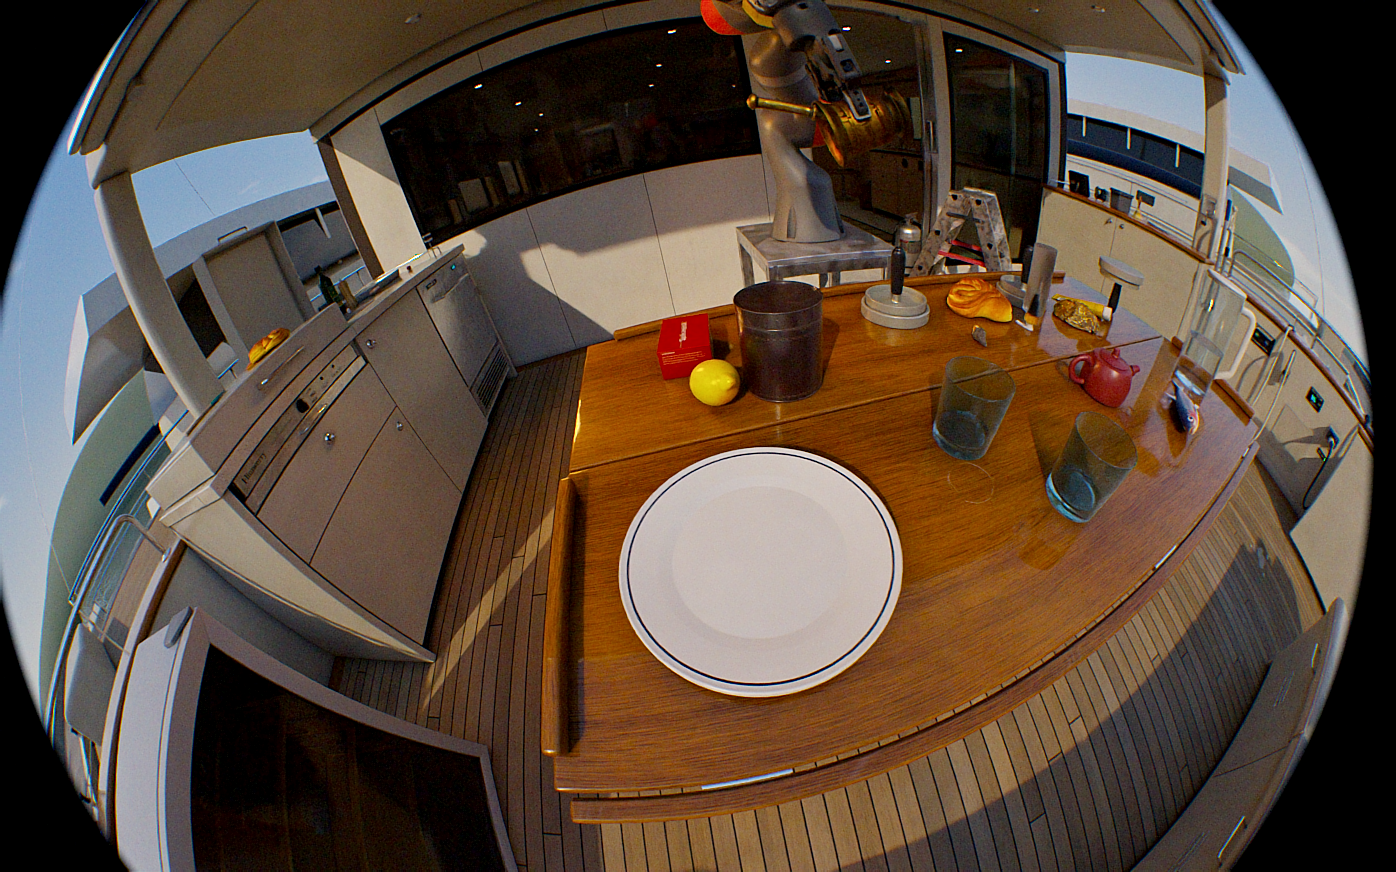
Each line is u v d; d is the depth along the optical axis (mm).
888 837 493
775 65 583
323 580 691
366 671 992
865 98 305
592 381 643
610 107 4121
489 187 3651
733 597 305
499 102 2186
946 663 232
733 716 248
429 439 1325
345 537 811
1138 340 440
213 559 576
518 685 944
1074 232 1512
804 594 293
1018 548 277
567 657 300
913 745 213
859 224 3643
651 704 266
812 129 775
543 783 725
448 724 855
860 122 316
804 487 370
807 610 283
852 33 1599
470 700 914
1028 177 1839
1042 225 1782
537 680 951
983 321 570
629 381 617
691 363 574
